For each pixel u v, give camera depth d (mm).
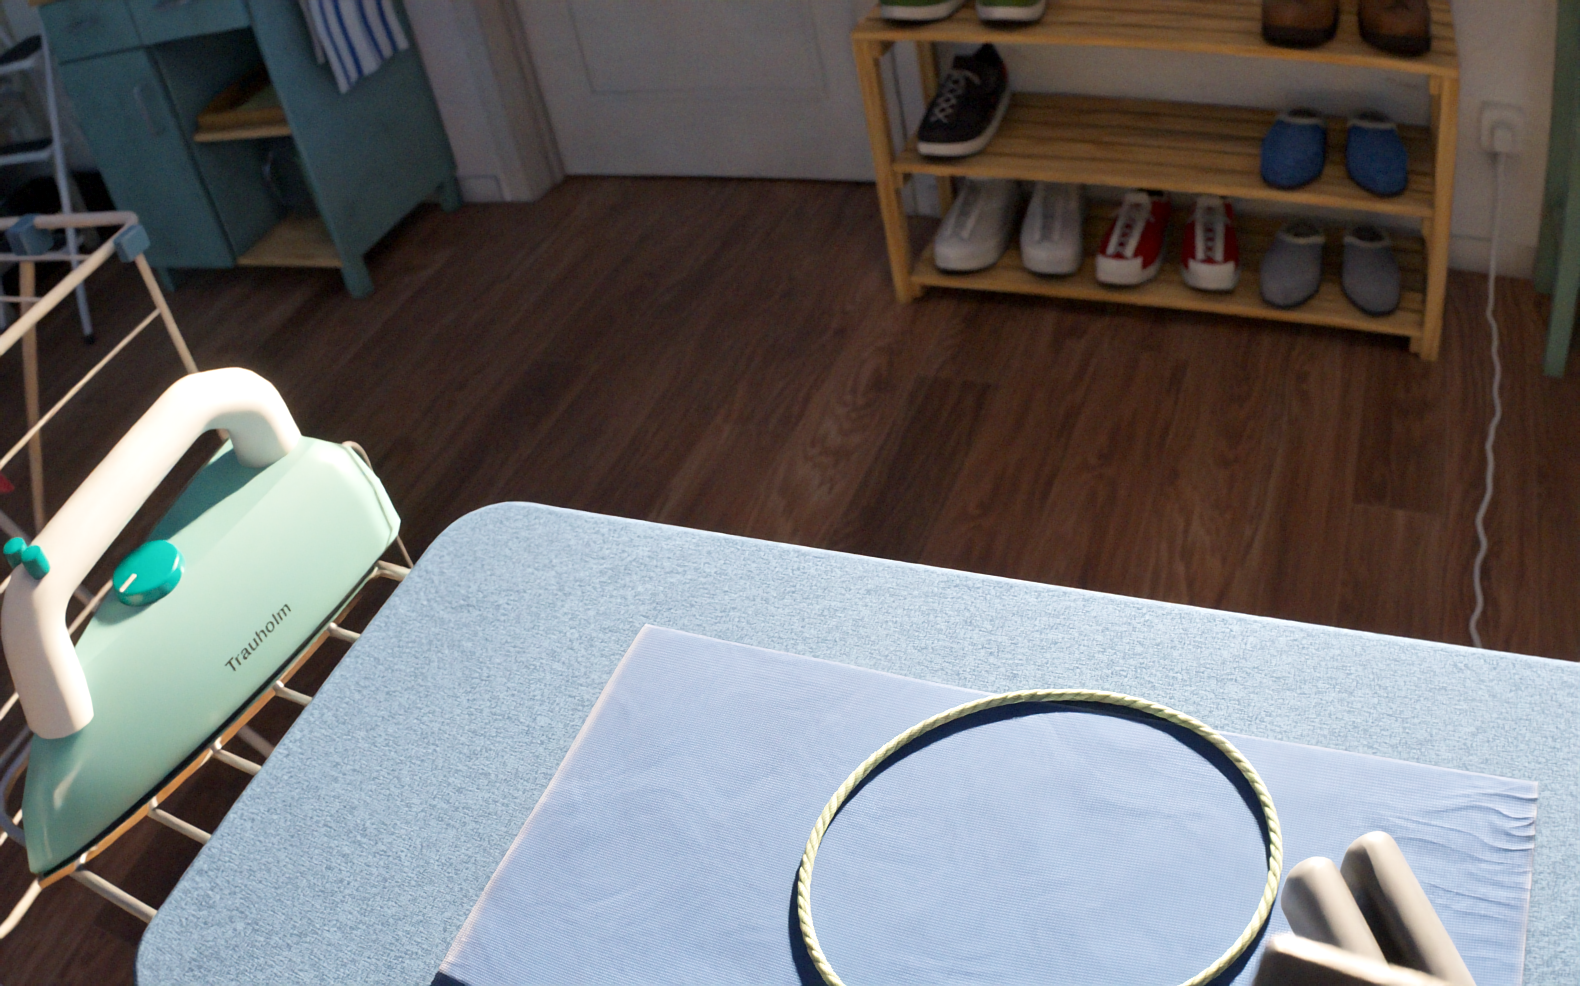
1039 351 2171
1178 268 2175
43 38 2671
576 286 2621
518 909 507
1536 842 431
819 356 2276
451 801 559
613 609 631
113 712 583
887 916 476
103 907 1631
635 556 657
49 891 1666
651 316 2478
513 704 596
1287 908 421
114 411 2669
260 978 501
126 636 593
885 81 2396
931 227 2534
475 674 615
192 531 643
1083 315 2225
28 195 3613
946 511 1924
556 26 2738
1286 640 536
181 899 539
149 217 2850
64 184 2806
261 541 644
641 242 2706
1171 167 2002
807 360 2273
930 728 537
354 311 2747
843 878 493
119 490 578
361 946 507
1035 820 495
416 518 2154
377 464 2295
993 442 2019
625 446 2189
